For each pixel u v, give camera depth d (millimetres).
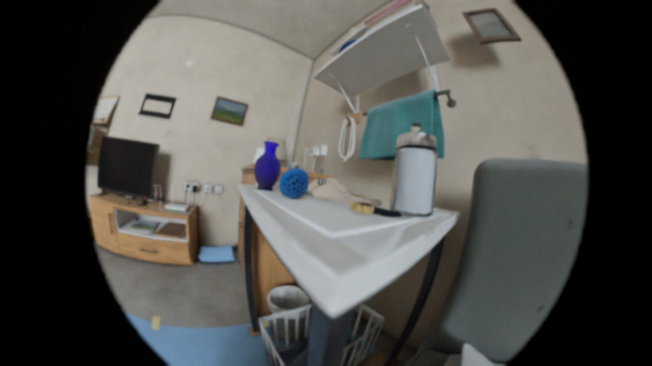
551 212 93
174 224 853
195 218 983
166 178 854
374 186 799
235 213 1304
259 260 597
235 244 1292
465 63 433
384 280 74
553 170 96
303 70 1676
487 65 353
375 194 787
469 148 453
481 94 400
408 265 96
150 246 516
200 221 1073
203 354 200
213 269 846
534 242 113
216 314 473
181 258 678
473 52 389
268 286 618
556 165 91
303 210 162
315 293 59
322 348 90
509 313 100
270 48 1352
